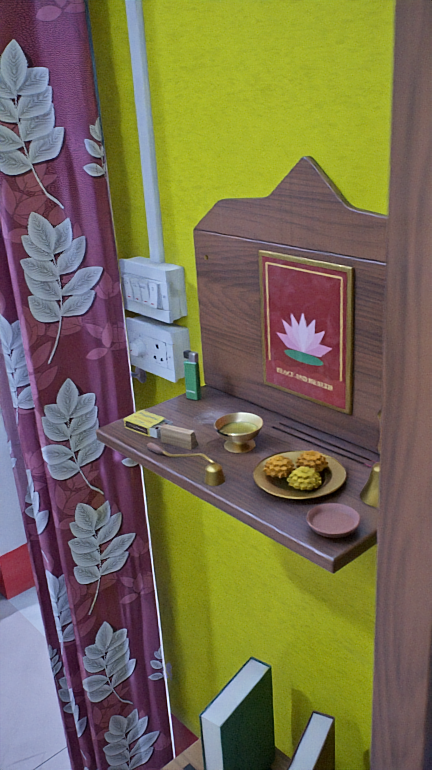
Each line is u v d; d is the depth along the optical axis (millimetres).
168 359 1235
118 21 1128
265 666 1284
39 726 1988
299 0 870
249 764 1282
